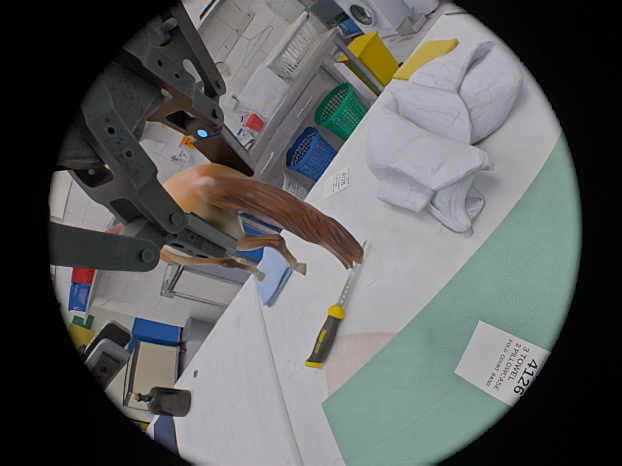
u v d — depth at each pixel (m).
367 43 1.617
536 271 0.245
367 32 2.815
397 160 0.338
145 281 2.390
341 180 0.638
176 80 0.087
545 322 0.216
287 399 0.463
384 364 0.346
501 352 0.240
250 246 0.158
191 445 0.685
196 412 0.745
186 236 0.102
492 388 0.229
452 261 0.335
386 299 0.394
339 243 0.126
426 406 0.275
